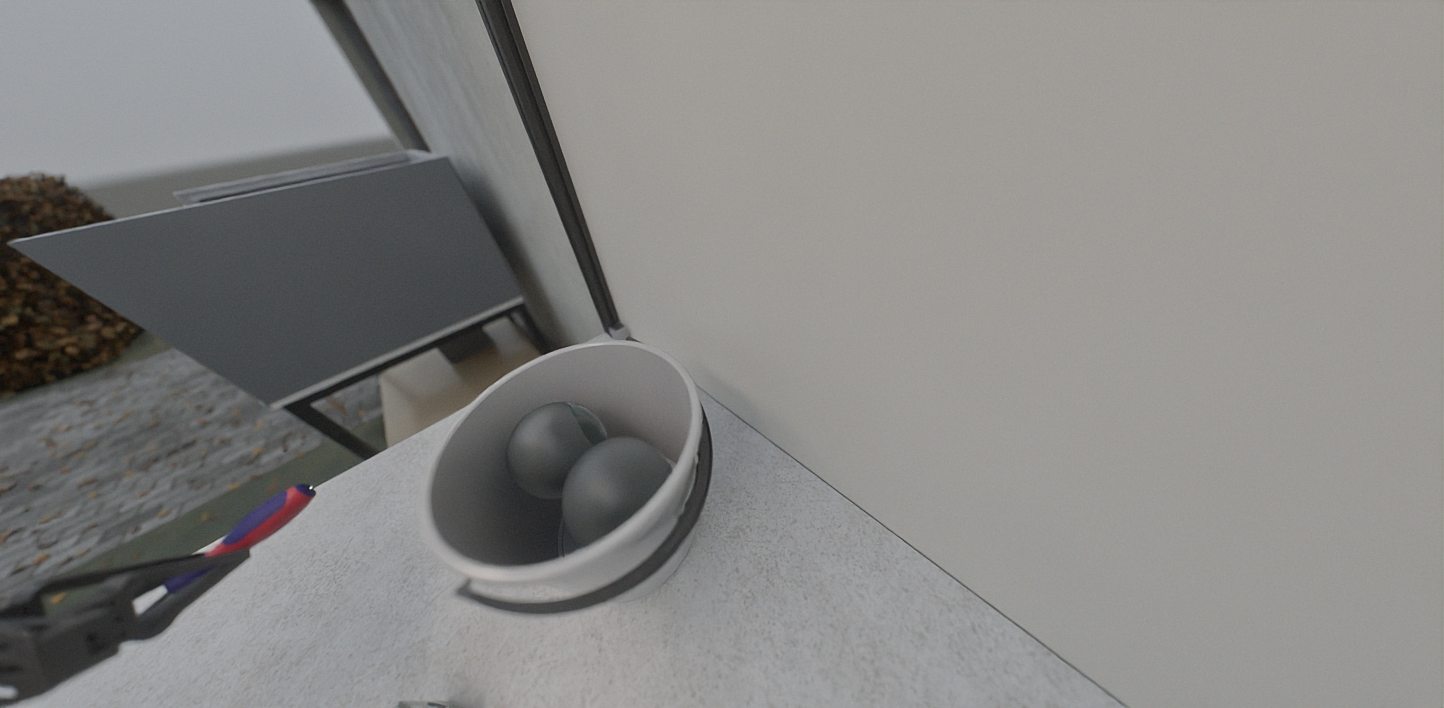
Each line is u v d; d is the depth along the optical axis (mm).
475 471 348
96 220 4018
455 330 1430
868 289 277
